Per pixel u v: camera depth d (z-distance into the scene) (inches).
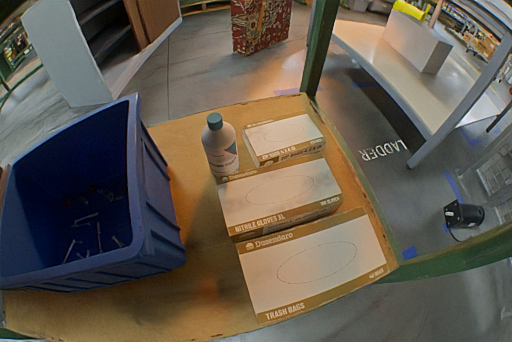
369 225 13.02
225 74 41.80
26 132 35.75
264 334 20.75
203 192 18.76
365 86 42.25
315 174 16.76
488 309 18.28
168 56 46.57
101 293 13.74
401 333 19.73
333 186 16.30
